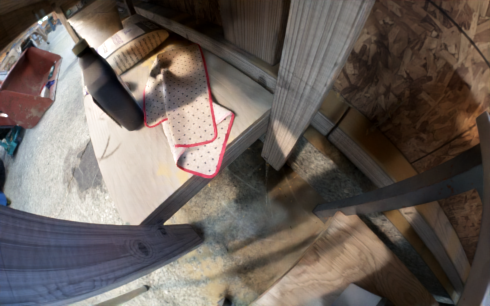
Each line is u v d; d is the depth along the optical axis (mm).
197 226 532
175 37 510
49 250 55
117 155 318
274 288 307
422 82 187
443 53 120
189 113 357
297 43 197
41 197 482
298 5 151
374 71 264
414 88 209
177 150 317
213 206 564
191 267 468
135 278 158
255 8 302
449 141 183
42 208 455
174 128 333
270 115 389
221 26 516
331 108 366
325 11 135
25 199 438
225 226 536
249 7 310
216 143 333
